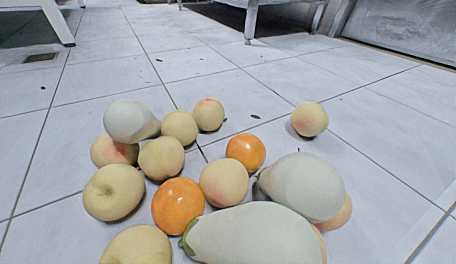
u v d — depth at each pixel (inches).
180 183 9.46
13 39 36.56
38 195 11.68
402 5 32.63
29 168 13.29
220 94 21.93
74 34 40.38
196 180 12.79
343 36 44.60
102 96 21.00
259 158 11.64
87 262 9.07
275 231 5.05
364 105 20.81
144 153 11.04
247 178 10.31
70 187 12.15
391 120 18.74
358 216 11.13
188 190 9.22
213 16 61.01
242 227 5.65
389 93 23.12
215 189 9.43
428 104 21.30
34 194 11.72
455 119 19.14
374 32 37.39
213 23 52.57
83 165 13.54
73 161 13.80
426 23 30.74
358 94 22.73
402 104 21.27
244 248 5.23
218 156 14.51
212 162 10.61
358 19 39.17
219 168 9.86
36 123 17.06
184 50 33.89
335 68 28.98
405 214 11.30
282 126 17.58
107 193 9.32
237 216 6.19
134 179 9.92
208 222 7.33
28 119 17.49
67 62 28.28
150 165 10.80
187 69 27.32
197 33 43.55
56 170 13.15
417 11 31.24
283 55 33.08
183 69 27.29
